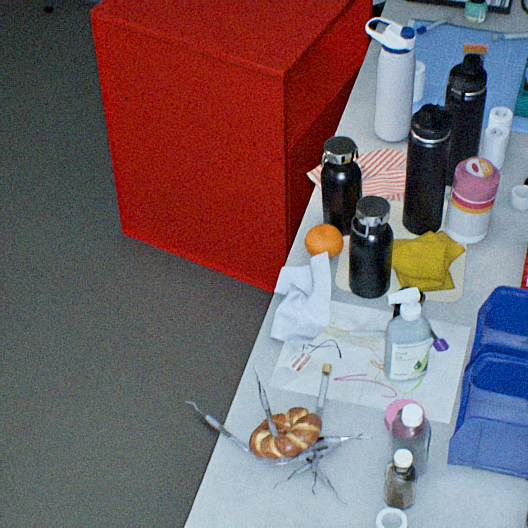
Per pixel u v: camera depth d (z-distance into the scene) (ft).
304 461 6.170
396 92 7.607
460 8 9.006
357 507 5.972
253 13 9.667
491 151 7.623
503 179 7.658
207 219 10.779
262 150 9.847
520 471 6.042
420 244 7.120
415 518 5.923
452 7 9.017
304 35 9.443
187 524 5.920
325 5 9.729
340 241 7.110
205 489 6.061
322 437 6.142
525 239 7.275
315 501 6.001
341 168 6.997
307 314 6.842
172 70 9.778
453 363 6.606
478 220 7.109
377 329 6.789
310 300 6.772
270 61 9.211
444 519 5.916
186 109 9.992
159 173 10.705
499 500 5.987
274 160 9.851
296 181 10.083
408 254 7.105
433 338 6.722
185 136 10.214
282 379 6.548
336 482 6.078
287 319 6.780
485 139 7.609
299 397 6.461
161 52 9.709
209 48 9.344
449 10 8.990
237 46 9.355
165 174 10.672
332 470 6.129
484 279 7.048
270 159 9.867
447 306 6.904
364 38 10.446
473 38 8.722
